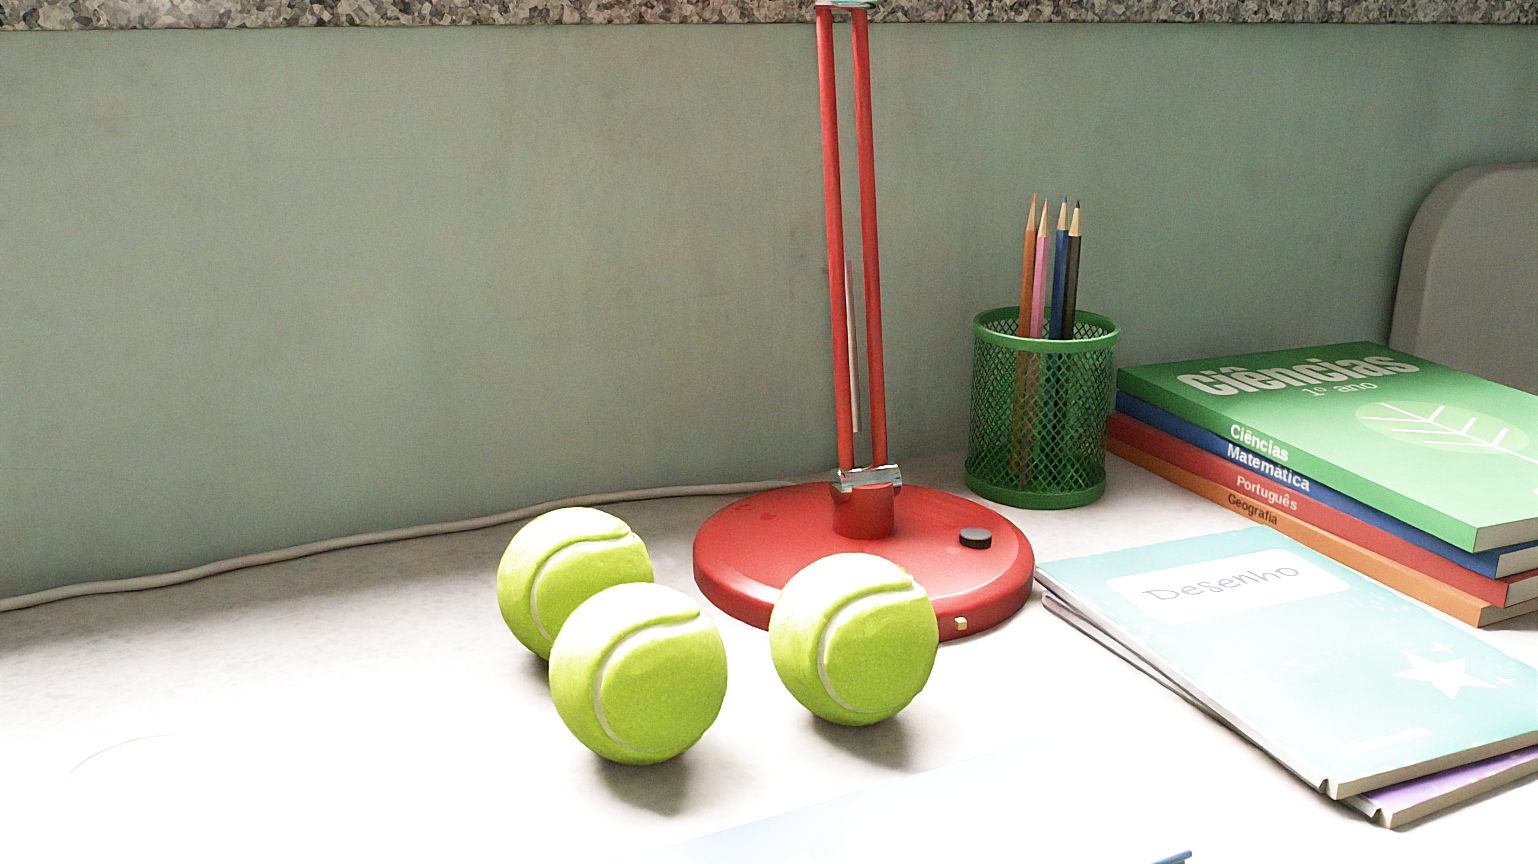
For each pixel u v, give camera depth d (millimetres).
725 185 728
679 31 691
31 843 448
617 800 478
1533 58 963
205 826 459
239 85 612
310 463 679
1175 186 859
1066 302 735
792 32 718
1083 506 749
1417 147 940
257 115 619
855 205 766
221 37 603
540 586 535
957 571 620
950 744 515
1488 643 597
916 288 800
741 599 608
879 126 757
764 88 721
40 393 616
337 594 633
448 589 640
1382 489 645
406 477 703
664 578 654
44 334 609
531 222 689
